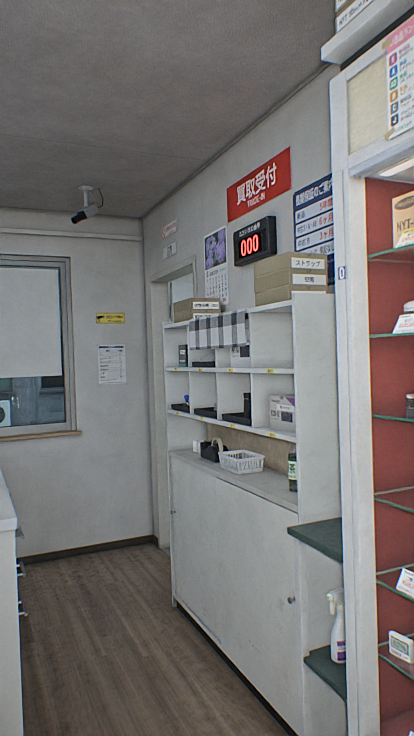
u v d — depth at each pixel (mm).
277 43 1867
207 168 3012
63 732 2060
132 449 4099
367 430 1269
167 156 2877
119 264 4052
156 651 2608
